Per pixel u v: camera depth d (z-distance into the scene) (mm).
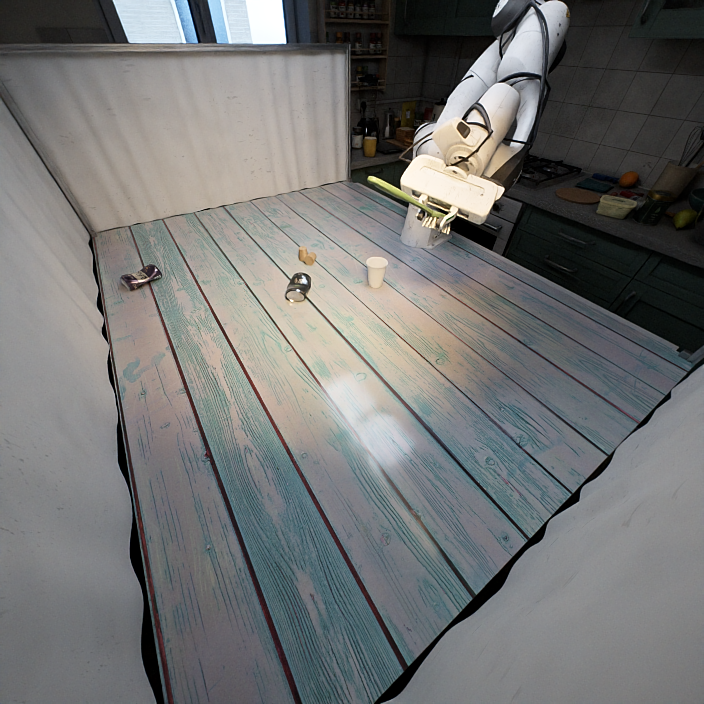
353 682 399
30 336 485
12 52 897
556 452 624
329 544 507
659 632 132
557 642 187
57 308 639
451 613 448
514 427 663
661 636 130
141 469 590
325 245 1223
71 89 1015
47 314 588
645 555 208
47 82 978
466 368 779
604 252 1395
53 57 957
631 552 228
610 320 918
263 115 1357
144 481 575
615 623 160
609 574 224
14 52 899
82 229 1200
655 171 1544
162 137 1212
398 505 550
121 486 543
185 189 1361
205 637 427
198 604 452
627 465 472
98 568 399
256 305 949
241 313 921
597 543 298
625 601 172
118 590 410
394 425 663
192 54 1123
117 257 1140
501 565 490
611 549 263
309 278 1001
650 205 1241
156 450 617
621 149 1616
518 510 547
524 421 673
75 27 1382
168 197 1351
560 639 187
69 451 446
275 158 1492
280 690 394
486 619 343
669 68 1379
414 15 1939
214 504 548
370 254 1177
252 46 1181
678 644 120
